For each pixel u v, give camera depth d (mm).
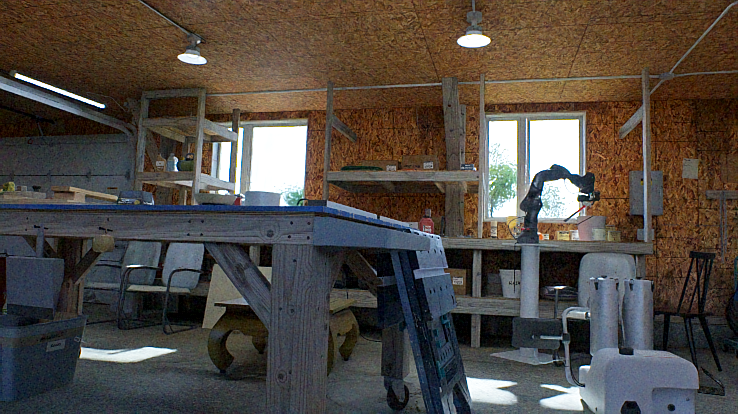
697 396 3145
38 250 1890
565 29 3857
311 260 1570
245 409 2618
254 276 1671
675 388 2479
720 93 5116
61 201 1962
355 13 3742
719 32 3764
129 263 5464
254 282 1669
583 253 5375
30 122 7482
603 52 4249
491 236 5338
